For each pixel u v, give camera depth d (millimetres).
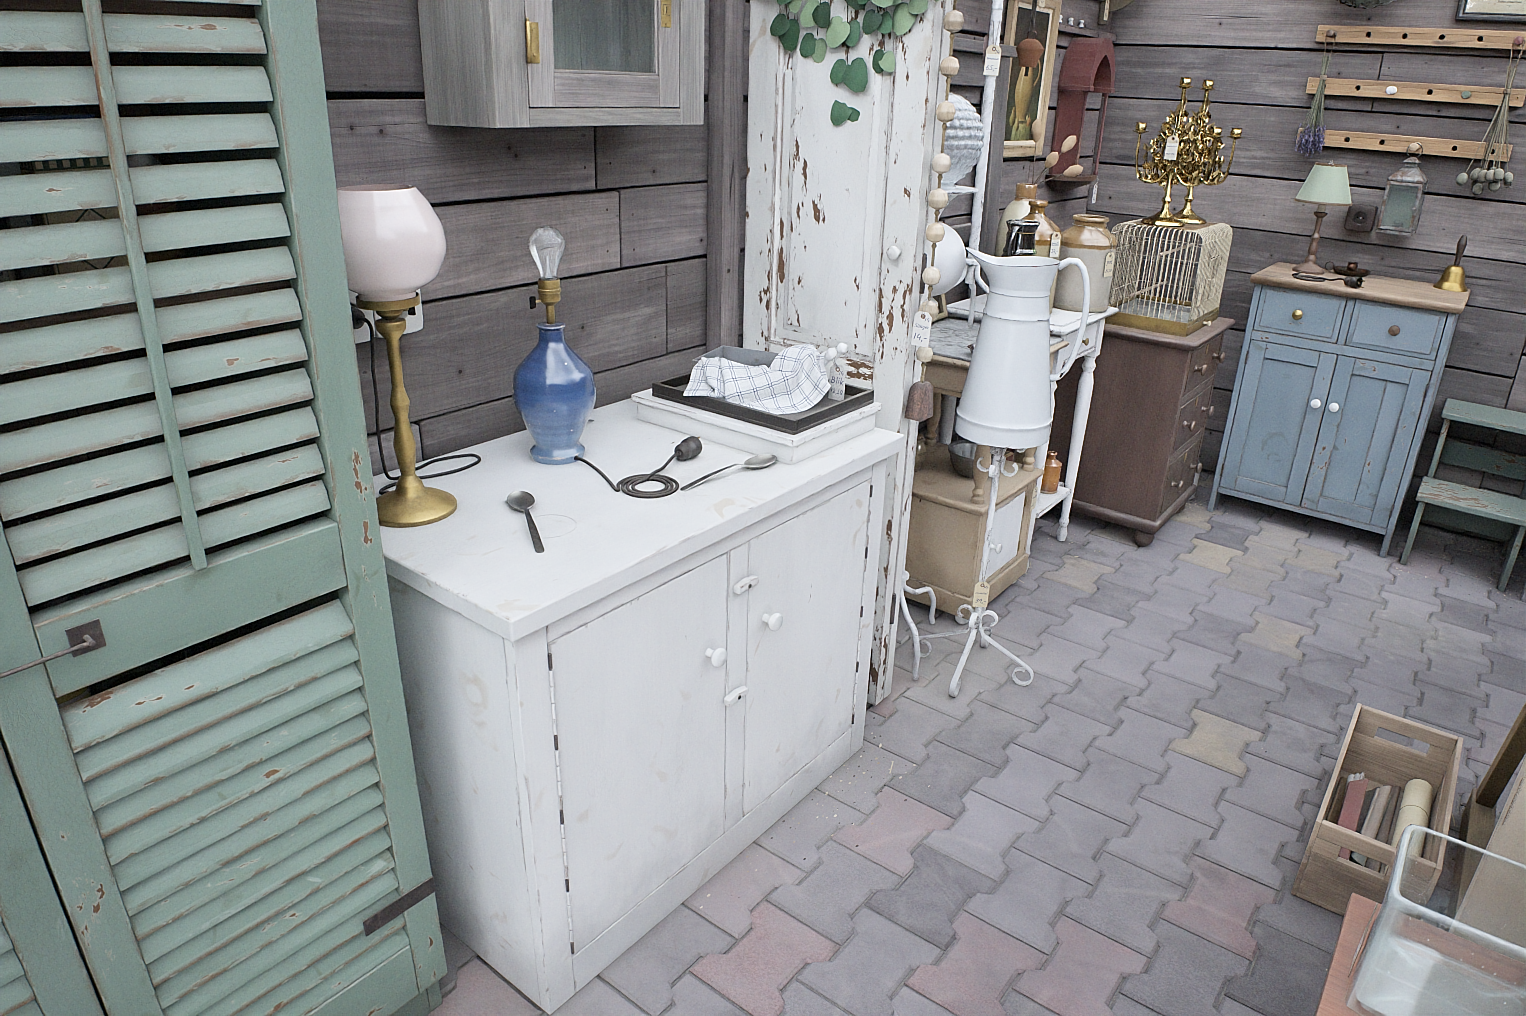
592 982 1499
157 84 818
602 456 1648
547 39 1377
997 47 2165
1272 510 3353
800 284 1987
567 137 1670
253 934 1125
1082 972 1535
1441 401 3109
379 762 1199
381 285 1228
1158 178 2796
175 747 994
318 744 1130
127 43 789
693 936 1590
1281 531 3185
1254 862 1768
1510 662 2437
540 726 1257
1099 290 2671
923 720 2169
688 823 1605
